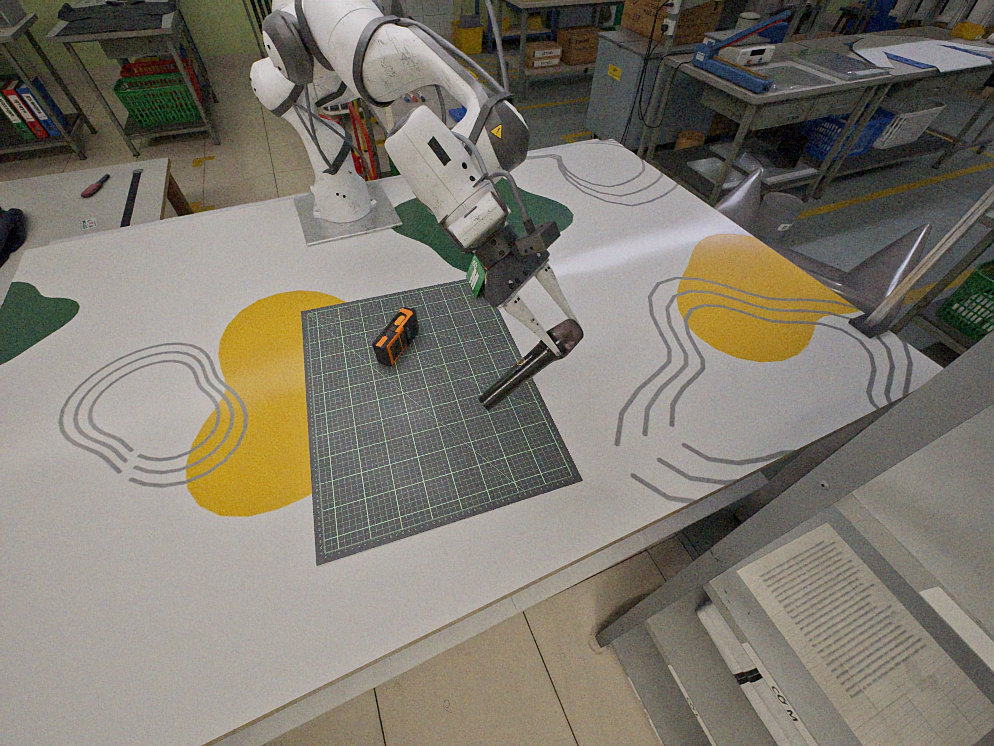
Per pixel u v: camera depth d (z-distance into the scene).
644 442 0.791
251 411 0.821
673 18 2.540
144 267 1.097
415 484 0.728
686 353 0.936
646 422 0.819
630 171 1.479
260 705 0.538
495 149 0.586
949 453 0.443
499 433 0.795
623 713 1.236
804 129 3.175
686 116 3.364
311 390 0.852
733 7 6.062
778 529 0.511
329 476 0.735
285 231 1.211
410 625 0.597
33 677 0.552
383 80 0.632
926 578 0.373
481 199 0.535
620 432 0.804
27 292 1.029
